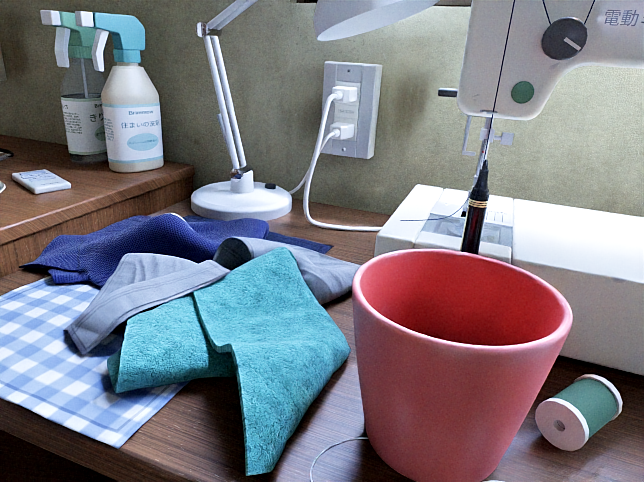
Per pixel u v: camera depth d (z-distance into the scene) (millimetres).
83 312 365
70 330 338
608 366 336
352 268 439
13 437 430
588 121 553
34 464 459
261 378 263
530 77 329
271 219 604
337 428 278
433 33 582
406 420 225
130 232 435
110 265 428
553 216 433
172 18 704
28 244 515
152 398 291
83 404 281
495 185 615
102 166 725
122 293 348
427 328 299
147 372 286
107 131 677
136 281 390
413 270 288
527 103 335
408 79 611
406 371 210
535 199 603
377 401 236
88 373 309
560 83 551
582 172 573
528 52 324
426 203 449
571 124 560
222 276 367
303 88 666
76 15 608
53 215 533
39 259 453
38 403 279
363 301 224
